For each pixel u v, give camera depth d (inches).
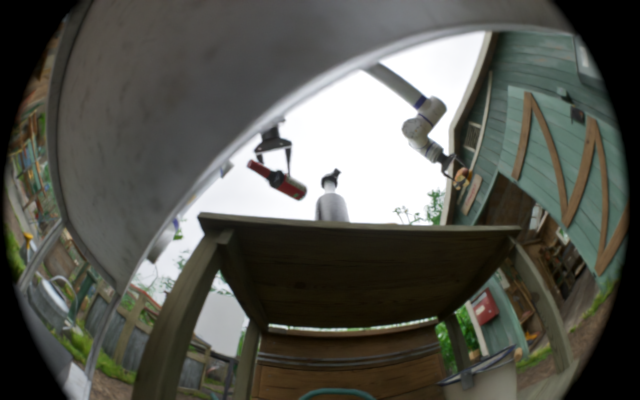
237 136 2.70
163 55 2.53
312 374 19.61
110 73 2.09
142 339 28.05
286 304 18.44
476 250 13.43
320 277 15.06
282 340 24.38
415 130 24.14
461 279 16.50
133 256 5.33
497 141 51.64
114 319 23.41
